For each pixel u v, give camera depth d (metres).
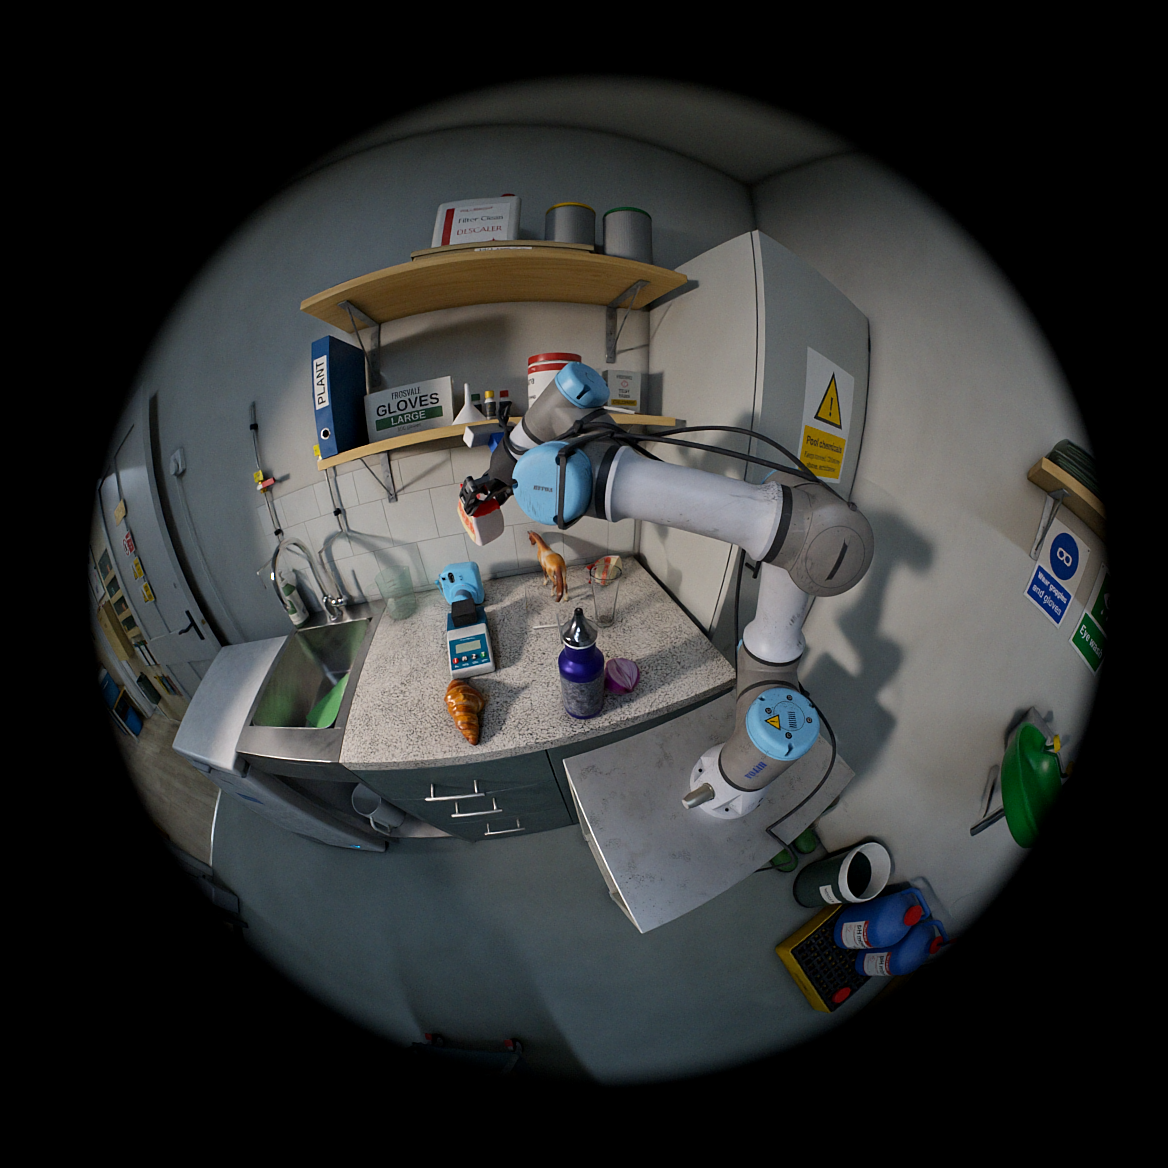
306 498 0.539
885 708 0.550
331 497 0.563
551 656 0.624
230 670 0.403
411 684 0.525
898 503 0.485
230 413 0.262
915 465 0.404
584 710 0.465
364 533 0.670
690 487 0.188
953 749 0.277
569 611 0.761
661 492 0.194
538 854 0.796
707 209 0.372
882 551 0.564
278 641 0.574
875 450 0.511
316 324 0.301
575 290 0.463
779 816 0.290
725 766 0.298
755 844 0.261
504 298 0.467
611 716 0.496
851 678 0.692
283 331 0.247
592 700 0.455
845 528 0.146
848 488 0.608
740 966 0.277
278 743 0.300
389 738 0.406
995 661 0.208
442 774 0.426
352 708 0.441
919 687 0.442
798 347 0.355
